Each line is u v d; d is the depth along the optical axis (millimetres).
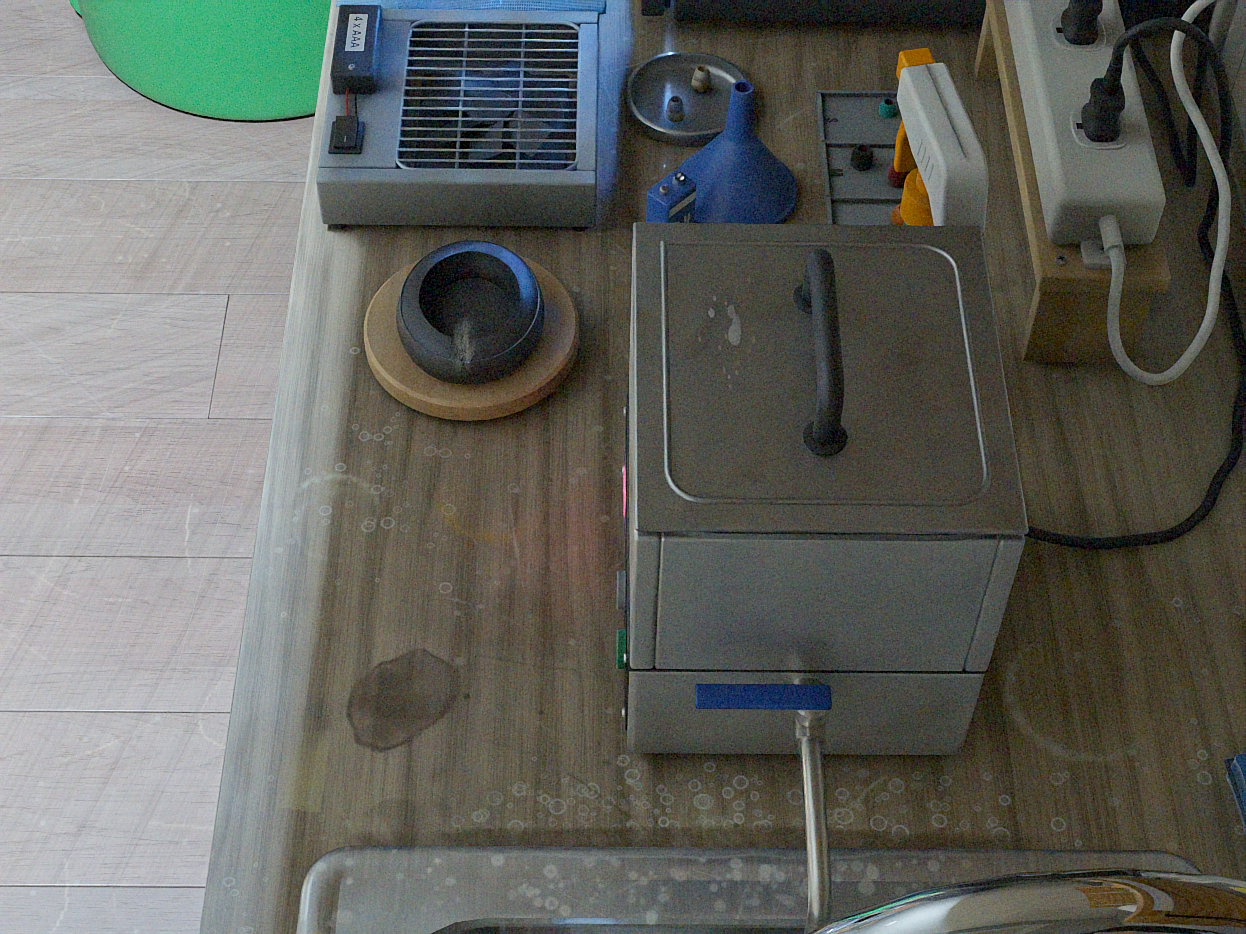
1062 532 1043
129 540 2113
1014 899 522
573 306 1113
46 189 2440
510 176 1145
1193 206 1197
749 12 1272
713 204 1166
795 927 903
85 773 1939
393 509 1045
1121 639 1002
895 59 1276
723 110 1240
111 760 1948
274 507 1044
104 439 2198
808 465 826
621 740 961
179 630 2044
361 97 1185
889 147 1220
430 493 1052
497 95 1203
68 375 2256
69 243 2384
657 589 842
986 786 949
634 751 945
